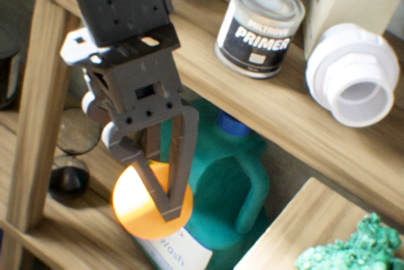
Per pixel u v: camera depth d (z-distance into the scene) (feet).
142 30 1.324
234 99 2.205
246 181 3.235
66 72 2.727
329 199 2.037
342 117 2.157
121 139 1.268
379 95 2.187
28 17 4.051
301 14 2.259
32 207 3.183
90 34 1.337
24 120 2.862
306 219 1.949
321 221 1.960
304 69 2.444
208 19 2.503
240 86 2.261
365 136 2.259
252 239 3.166
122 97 1.142
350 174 2.100
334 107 2.127
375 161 2.178
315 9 2.534
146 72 1.143
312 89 2.231
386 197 2.069
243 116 2.215
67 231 3.374
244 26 2.207
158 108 1.245
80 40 1.535
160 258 3.289
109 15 1.297
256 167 2.898
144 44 1.220
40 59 2.629
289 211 1.953
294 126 2.189
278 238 1.866
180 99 1.253
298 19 2.212
